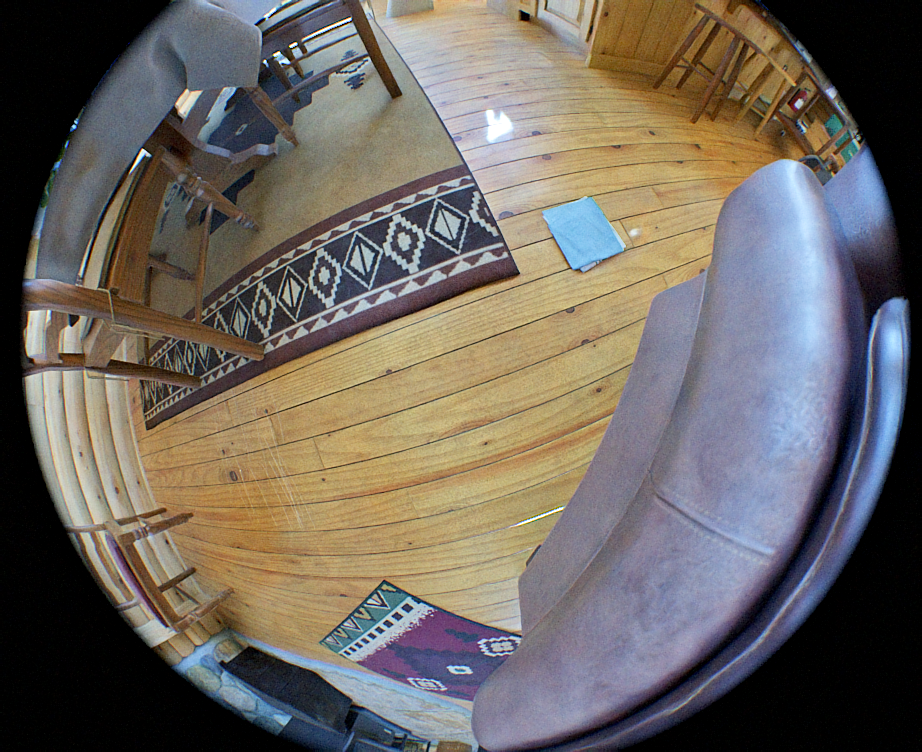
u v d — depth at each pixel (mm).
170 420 635
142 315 248
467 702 378
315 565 539
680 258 594
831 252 59
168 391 644
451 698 390
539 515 536
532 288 608
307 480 579
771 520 59
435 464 569
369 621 493
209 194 436
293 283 646
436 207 645
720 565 72
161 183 270
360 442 586
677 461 171
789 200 94
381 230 646
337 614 505
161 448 623
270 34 262
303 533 556
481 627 478
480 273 614
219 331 468
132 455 571
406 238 637
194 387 603
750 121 676
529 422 569
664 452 231
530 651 153
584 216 612
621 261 604
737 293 161
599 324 587
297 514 566
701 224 603
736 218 173
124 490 405
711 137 654
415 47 812
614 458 405
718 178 623
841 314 52
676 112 679
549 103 694
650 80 716
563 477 546
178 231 756
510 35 799
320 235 660
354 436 588
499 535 534
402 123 704
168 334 307
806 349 77
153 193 251
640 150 650
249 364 625
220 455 602
